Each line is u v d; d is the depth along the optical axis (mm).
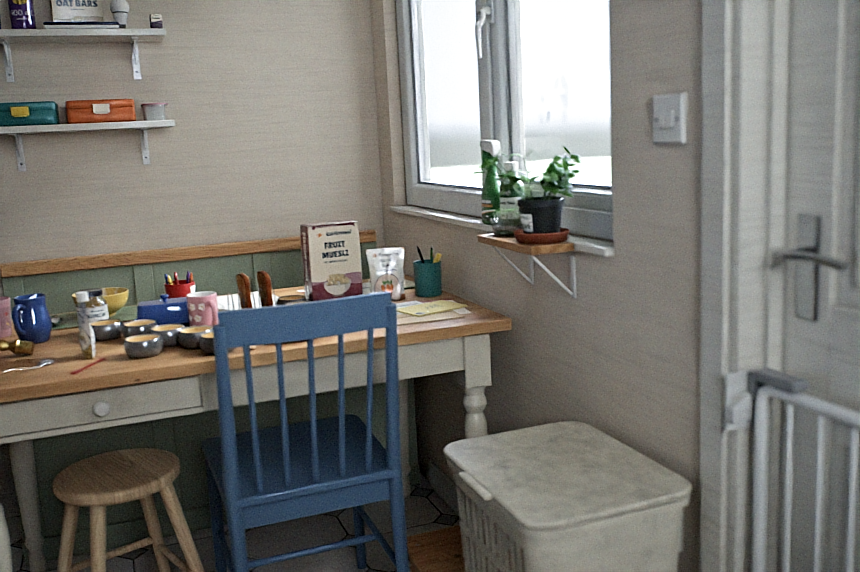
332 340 1959
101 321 2127
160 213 2850
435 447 2865
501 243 1906
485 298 2334
